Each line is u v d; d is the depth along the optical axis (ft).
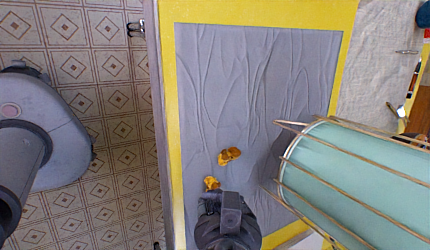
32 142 2.056
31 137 2.109
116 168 3.675
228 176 1.508
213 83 1.231
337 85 1.782
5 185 1.403
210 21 1.114
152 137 3.810
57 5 2.689
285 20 1.335
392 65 2.090
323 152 1.203
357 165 1.059
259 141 1.544
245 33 1.223
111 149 3.538
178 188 1.340
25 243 3.356
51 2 2.654
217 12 1.117
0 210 1.288
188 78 1.151
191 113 1.223
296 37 1.416
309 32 1.455
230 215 0.516
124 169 3.747
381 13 1.758
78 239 3.740
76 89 3.054
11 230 1.427
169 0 0.993
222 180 1.494
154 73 1.160
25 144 1.938
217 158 1.413
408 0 1.885
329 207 1.110
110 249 4.099
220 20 1.138
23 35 2.626
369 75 1.955
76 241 3.734
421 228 0.816
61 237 3.591
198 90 1.200
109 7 2.945
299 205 1.314
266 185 1.740
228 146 1.425
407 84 2.357
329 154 1.176
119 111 3.417
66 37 2.825
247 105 1.389
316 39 1.507
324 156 1.187
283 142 1.675
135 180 3.908
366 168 1.028
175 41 1.061
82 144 2.525
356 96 1.959
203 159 1.362
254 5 1.204
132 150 3.711
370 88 2.030
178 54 1.087
